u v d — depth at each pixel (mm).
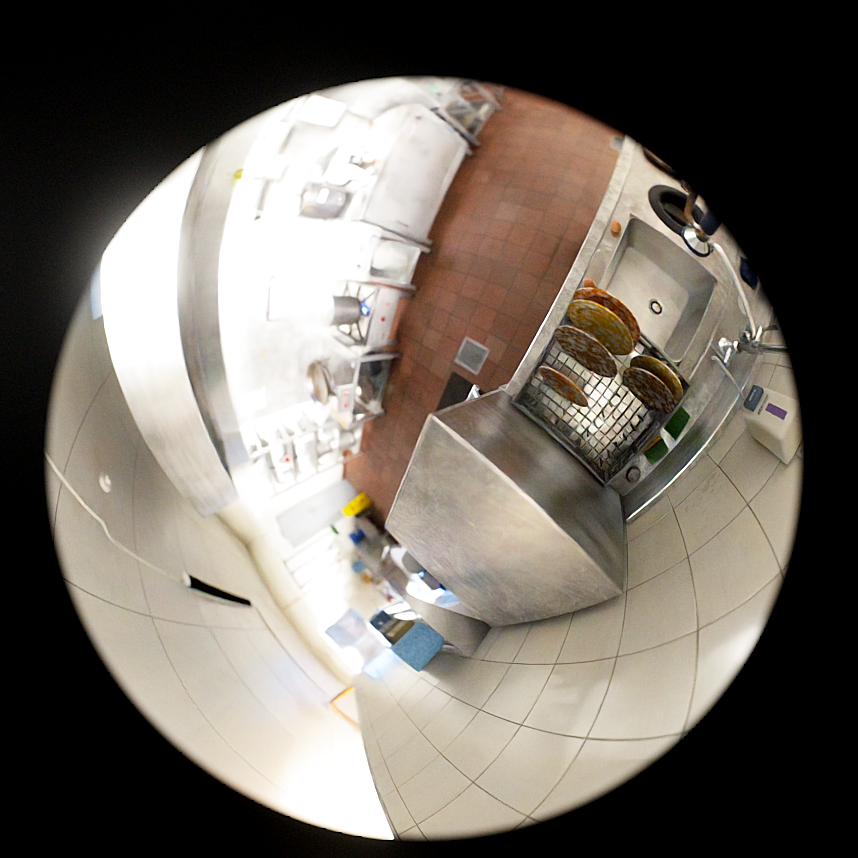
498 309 1380
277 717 417
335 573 3518
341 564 3682
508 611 619
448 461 535
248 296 1095
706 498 206
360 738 765
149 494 627
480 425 561
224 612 937
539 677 331
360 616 3116
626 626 246
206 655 393
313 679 1408
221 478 1149
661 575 249
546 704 223
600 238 288
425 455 581
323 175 477
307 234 1016
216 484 1129
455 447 503
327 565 3564
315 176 482
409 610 858
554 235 784
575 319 482
